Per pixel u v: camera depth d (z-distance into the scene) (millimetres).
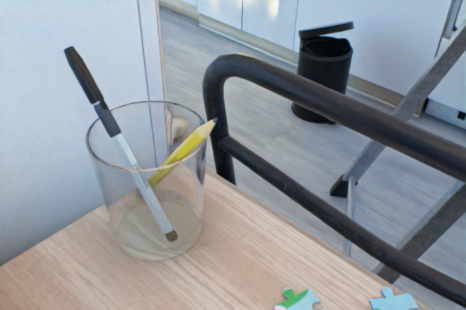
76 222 385
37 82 356
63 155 404
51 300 329
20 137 366
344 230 370
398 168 1621
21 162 376
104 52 389
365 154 1379
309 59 1686
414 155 289
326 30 1614
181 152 292
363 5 1782
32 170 387
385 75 1854
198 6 2397
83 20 362
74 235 375
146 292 336
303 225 1411
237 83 2036
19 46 334
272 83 343
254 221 390
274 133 1763
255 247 369
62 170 410
